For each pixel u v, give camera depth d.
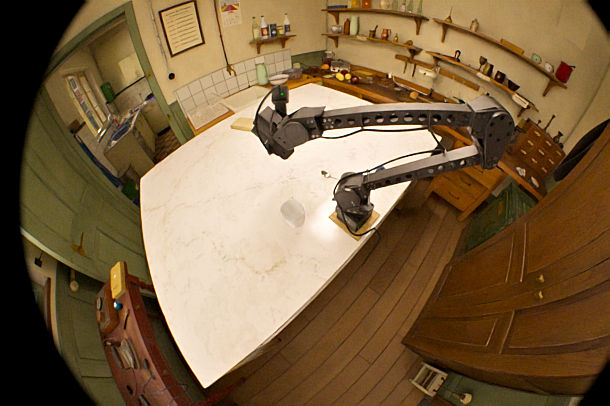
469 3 0.642
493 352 0.296
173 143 2.439
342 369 0.883
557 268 0.248
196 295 0.415
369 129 0.309
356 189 0.445
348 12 1.414
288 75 1.529
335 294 1.227
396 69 1.643
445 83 1.379
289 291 0.464
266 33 1.225
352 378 0.833
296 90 1.342
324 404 0.694
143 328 0.394
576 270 0.164
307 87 1.386
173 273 0.441
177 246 0.506
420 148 0.887
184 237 0.532
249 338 0.366
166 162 0.800
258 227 0.584
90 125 0.779
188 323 0.352
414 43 1.292
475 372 0.390
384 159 0.812
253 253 0.526
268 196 0.665
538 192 0.798
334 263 0.522
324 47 1.960
